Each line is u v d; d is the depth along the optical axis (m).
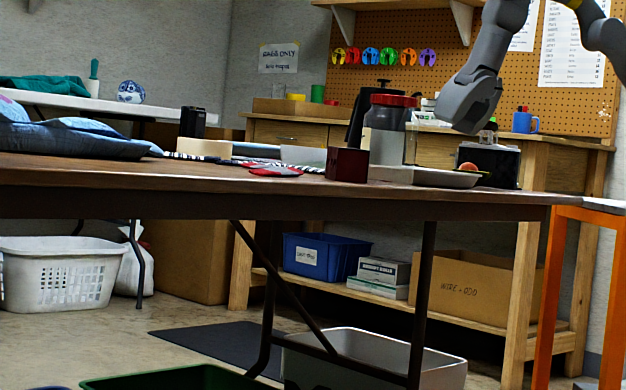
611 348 1.665
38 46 4.150
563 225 2.062
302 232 4.210
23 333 3.246
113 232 4.576
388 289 3.664
